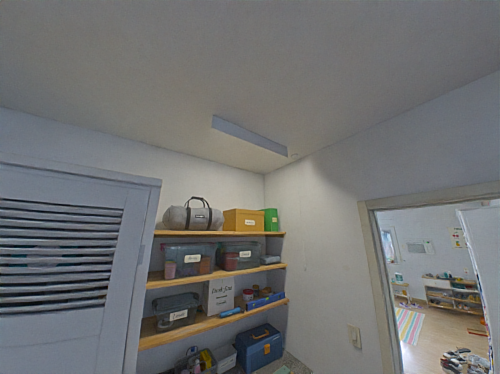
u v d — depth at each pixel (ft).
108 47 1.910
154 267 3.694
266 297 4.609
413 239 13.516
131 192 1.897
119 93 2.634
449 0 1.349
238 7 1.572
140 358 3.101
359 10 1.548
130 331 1.616
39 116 3.073
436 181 2.448
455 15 1.460
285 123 3.428
